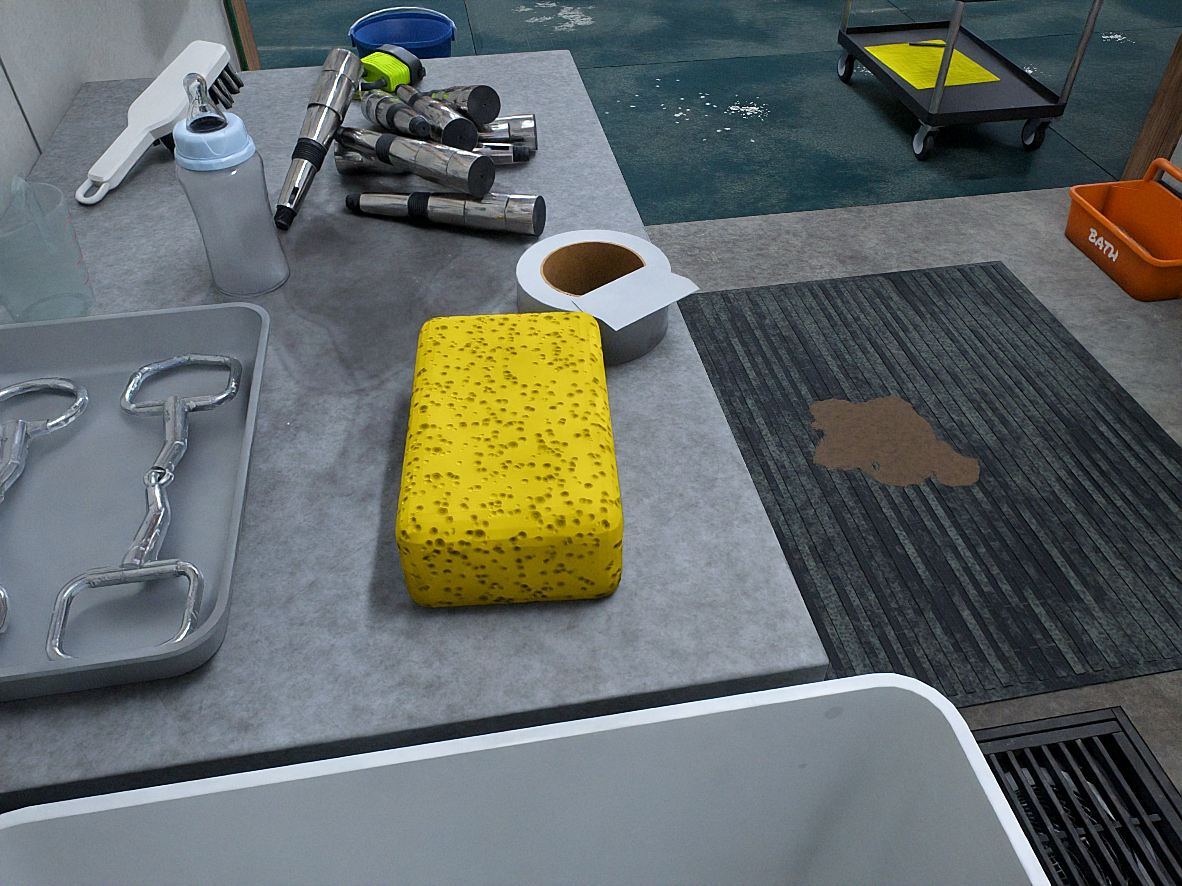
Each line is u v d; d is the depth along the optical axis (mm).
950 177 2780
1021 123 3063
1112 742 1420
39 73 962
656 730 466
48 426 605
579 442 509
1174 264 2181
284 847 475
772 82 3333
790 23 3795
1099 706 1452
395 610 511
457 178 778
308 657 489
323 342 697
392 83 1033
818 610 1586
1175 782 1359
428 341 581
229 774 459
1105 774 1443
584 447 506
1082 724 1435
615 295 654
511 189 876
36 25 969
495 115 875
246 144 680
